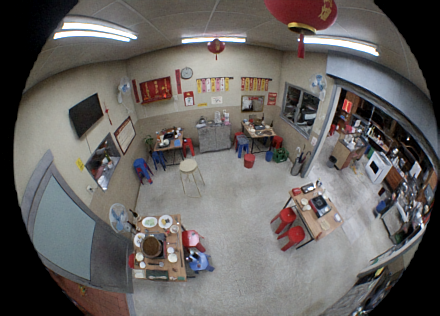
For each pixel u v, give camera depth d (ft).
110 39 2.038
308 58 6.777
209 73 9.629
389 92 1.765
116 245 4.279
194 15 2.468
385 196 5.617
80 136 3.269
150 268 3.364
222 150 13.309
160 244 3.923
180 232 4.849
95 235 3.080
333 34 2.038
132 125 9.197
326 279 3.701
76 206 2.577
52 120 1.562
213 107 11.628
